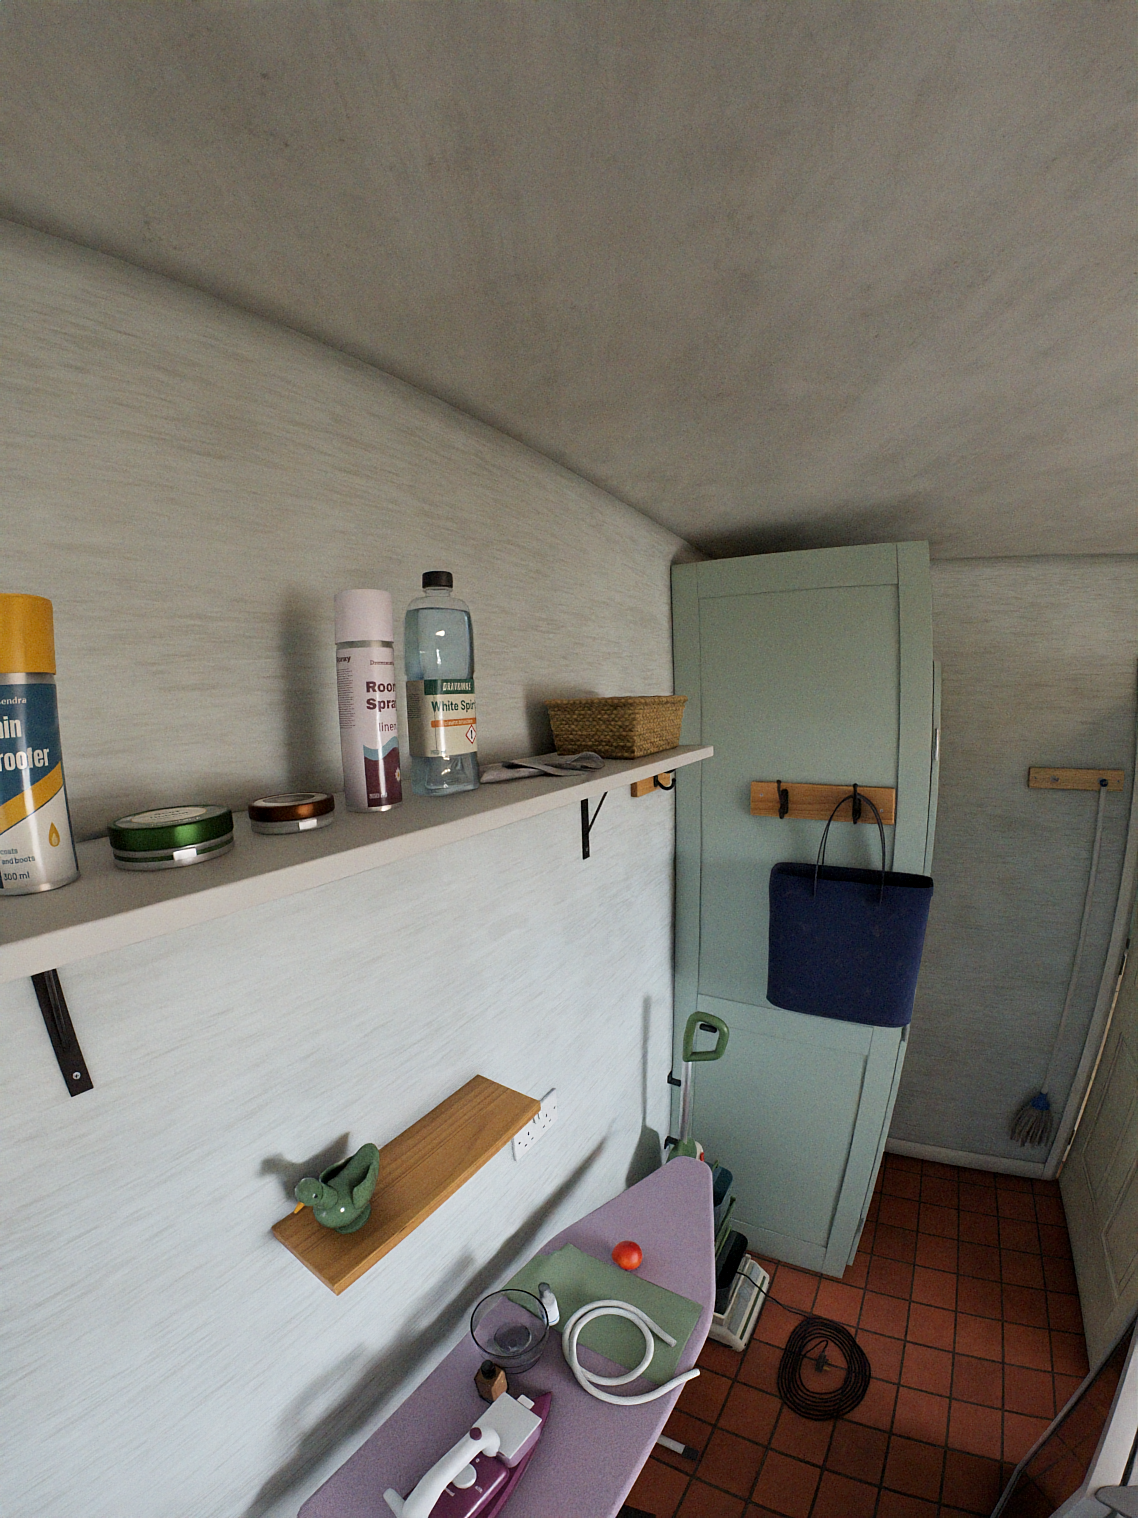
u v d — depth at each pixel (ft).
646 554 4.392
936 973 5.944
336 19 0.621
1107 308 1.343
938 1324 3.776
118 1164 1.267
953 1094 5.881
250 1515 1.269
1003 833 5.440
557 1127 3.521
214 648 1.622
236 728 1.706
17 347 0.970
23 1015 1.107
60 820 0.925
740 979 4.922
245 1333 1.509
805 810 4.400
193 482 1.494
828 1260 4.635
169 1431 1.143
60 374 1.086
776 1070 4.814
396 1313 2.193
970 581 5.335
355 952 2.145
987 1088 5.651
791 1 0.611
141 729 1.433
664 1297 2.529
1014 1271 4.109
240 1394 1.420
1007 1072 5.517
